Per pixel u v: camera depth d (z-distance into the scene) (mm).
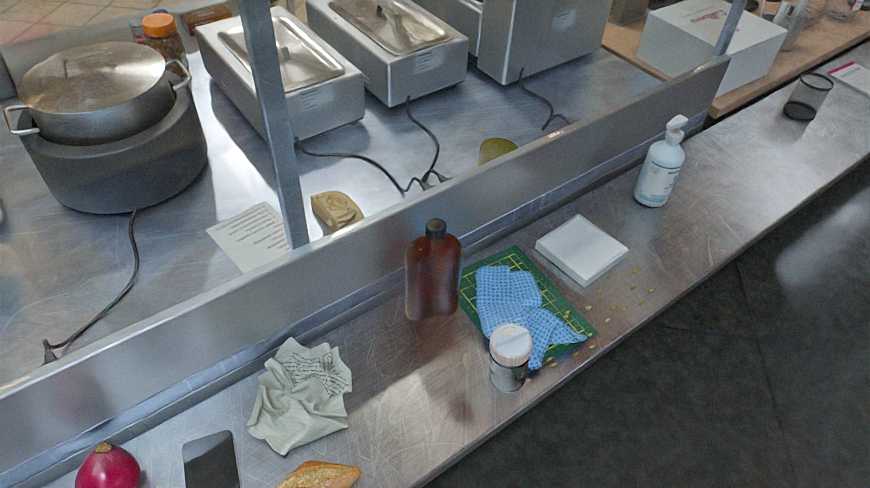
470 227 1072
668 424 1790
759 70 1513
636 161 1339
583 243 1109
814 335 2047
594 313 1023
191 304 772
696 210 1224
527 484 1646
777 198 1262
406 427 862
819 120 1488
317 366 874
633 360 1949
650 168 1167
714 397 1861
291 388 880
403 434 854
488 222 1104
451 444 846
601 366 1929
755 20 1497
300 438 813
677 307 2115
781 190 1282
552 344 971
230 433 835
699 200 1247
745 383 1901
